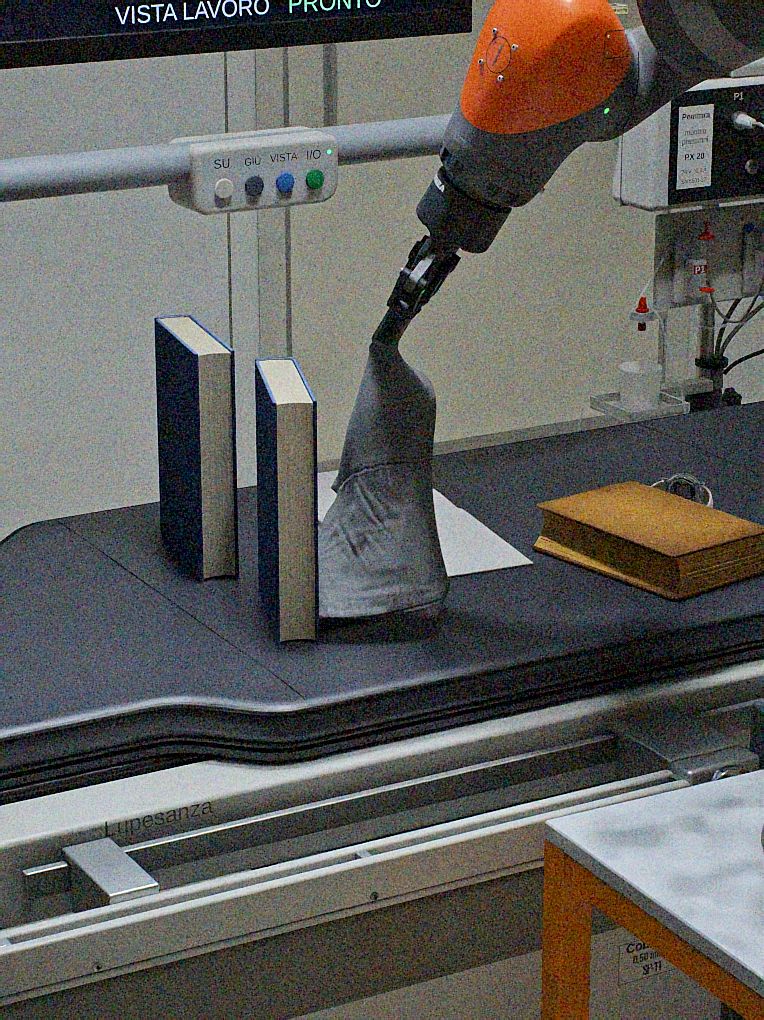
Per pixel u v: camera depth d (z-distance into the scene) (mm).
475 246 2290
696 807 2062
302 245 4885
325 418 5014
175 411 2572
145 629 2426
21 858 2128
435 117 2791
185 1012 2096
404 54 4881
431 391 2432
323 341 4965
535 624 2436
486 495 2817
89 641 2396
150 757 2277
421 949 2199
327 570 2405
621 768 2379
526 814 2227
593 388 5312
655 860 1970
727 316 3670
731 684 2461
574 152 5131
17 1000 1995
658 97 2252
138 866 2104
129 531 2701
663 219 3529
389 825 2306
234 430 2513
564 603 2490
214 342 2531
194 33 2687
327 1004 2165
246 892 2075
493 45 2208
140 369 4785
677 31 2085
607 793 2265
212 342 2531
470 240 2284
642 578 2531
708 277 3595
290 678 2308
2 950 1981
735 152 3464
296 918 2105
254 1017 2132
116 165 2589
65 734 2224
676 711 2414
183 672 2321
